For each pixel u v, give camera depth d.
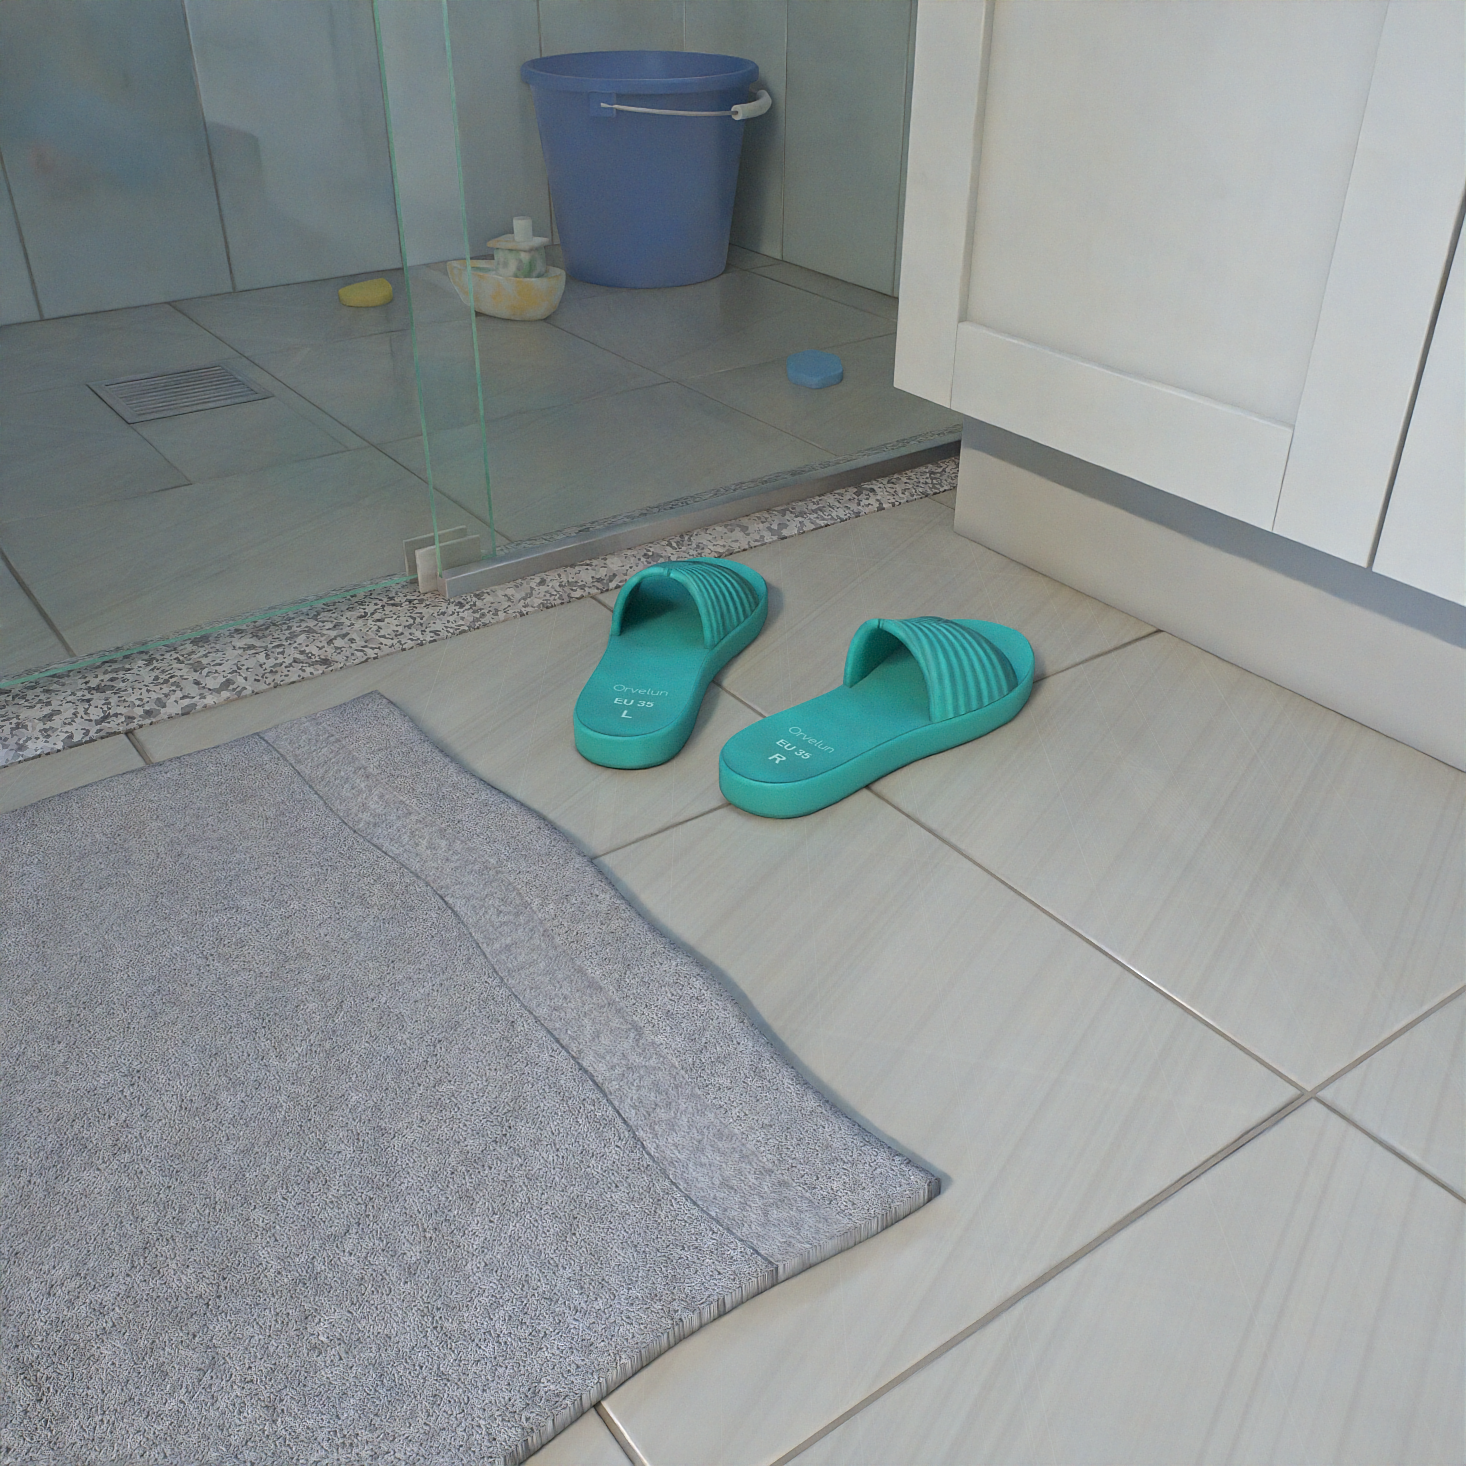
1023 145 0.820
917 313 0.919
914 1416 0.461
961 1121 0.568
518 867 0.690
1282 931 0.669
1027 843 0.727
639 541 1.011
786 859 0.714
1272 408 0.740
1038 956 0.652
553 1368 0.463
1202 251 0.746
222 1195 0.525
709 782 0.774
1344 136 0.668
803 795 0.736
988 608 0.953
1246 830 0.737
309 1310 0.486
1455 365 0.649
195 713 0.834
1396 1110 0.573
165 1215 0.517
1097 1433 0.456
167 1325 0.481
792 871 0.706
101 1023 0.602
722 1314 0.488
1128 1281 0.504
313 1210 0.520
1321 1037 0.609
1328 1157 0.552
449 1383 0.459
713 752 0.800
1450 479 0.667
